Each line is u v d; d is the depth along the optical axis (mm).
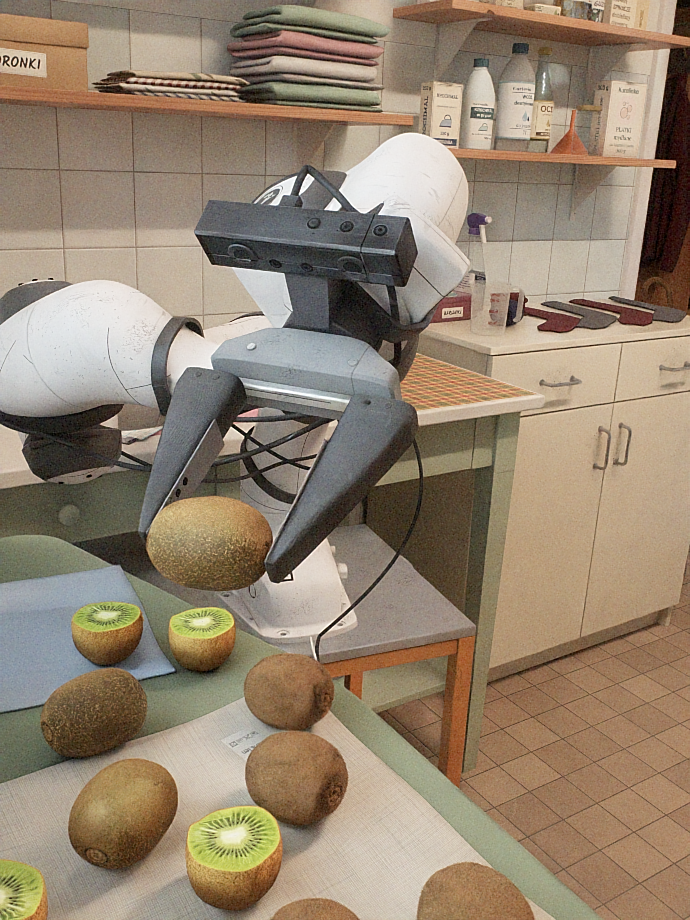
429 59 2160
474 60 2118
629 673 2402
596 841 1798
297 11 1714
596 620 2424
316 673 607
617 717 2208
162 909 470
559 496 2189
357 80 1847
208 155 1937
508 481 1771
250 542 446
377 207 536
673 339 2247
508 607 2210
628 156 2445
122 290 795
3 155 1719
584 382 2116
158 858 504
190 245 1976
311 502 470
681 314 2428
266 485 1193
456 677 1250
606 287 2726
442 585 2204
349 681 1625
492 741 2096
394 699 1855
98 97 1544
